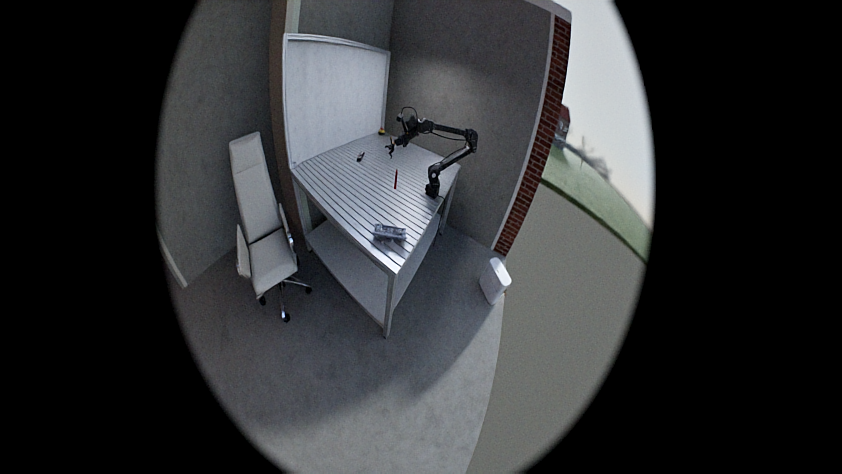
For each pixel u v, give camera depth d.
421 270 1.829
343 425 0.574
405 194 1.271
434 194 1.235
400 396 0.834
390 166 1.591
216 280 0.857
